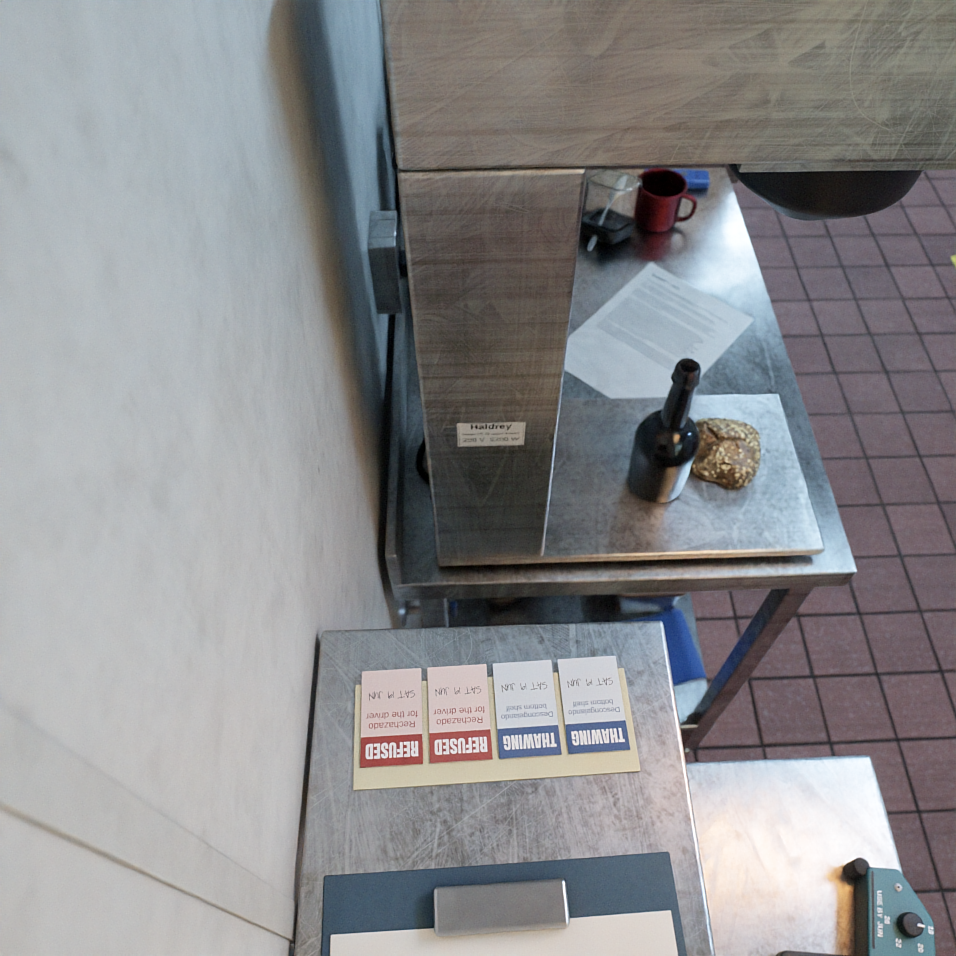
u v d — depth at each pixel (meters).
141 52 0.314
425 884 0.524
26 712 0.222
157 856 0.304
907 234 2.841
